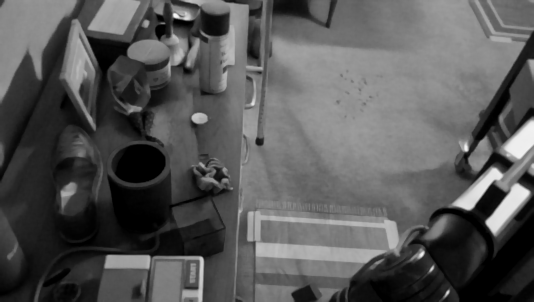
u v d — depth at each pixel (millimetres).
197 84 1195
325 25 2990
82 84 1043
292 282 1804
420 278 505
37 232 878
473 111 2589
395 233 2007
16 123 1042
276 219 1983
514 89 1094
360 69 2731
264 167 2170
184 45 1293
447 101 2622
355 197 2112
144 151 876
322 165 2216
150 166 905
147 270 801
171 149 1044
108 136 1050
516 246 1456
